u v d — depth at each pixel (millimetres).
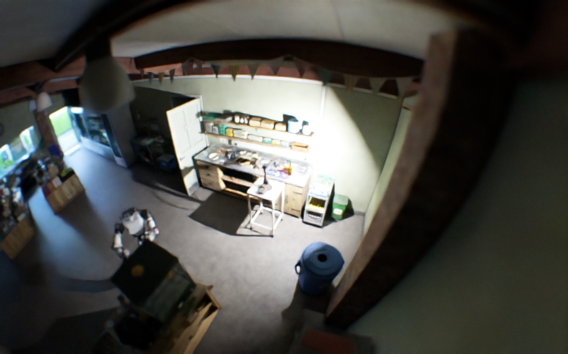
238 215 4071
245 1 959
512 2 185
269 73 3116
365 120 3069
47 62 1129
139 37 1498
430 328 691
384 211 1317
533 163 355
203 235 3598
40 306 1476
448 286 717
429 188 879
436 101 712
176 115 3490
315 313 2023
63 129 8484
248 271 3073
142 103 4699
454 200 847
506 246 428
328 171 3877
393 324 1109
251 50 1945
